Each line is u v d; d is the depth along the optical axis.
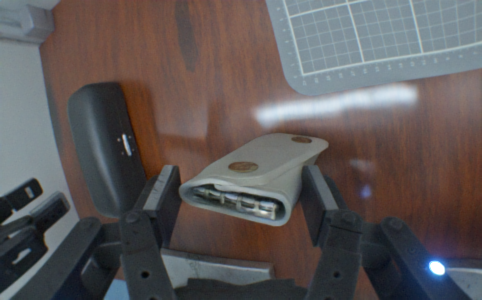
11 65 0.314
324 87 0.188
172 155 0.270
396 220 0.080
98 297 0.071
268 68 0.205
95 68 0.292
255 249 0.258
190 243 0.295
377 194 0.194
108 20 0.264
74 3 0.285
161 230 0.096
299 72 0.193
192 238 0.291
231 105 0.227
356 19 0.164
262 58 0.205
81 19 0.285
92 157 0.244
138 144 0.288
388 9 0.151
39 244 0.143
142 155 0.290
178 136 0.260
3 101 0.302
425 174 0.173
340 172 0.203
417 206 0.181
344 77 0.180
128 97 0.277
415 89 0.162
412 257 0.065
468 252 0.168
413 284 0.059
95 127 0.239
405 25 0.149
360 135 0.189
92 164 0.247
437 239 0.178
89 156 0.246
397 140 0.177
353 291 0.053
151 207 0.092
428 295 0.052
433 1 0.136
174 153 0.268
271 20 0.190
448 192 0.166
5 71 0.306
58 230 0.370
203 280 0.065
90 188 0.261
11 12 0.291
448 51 0.141
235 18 0.204
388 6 0.151
